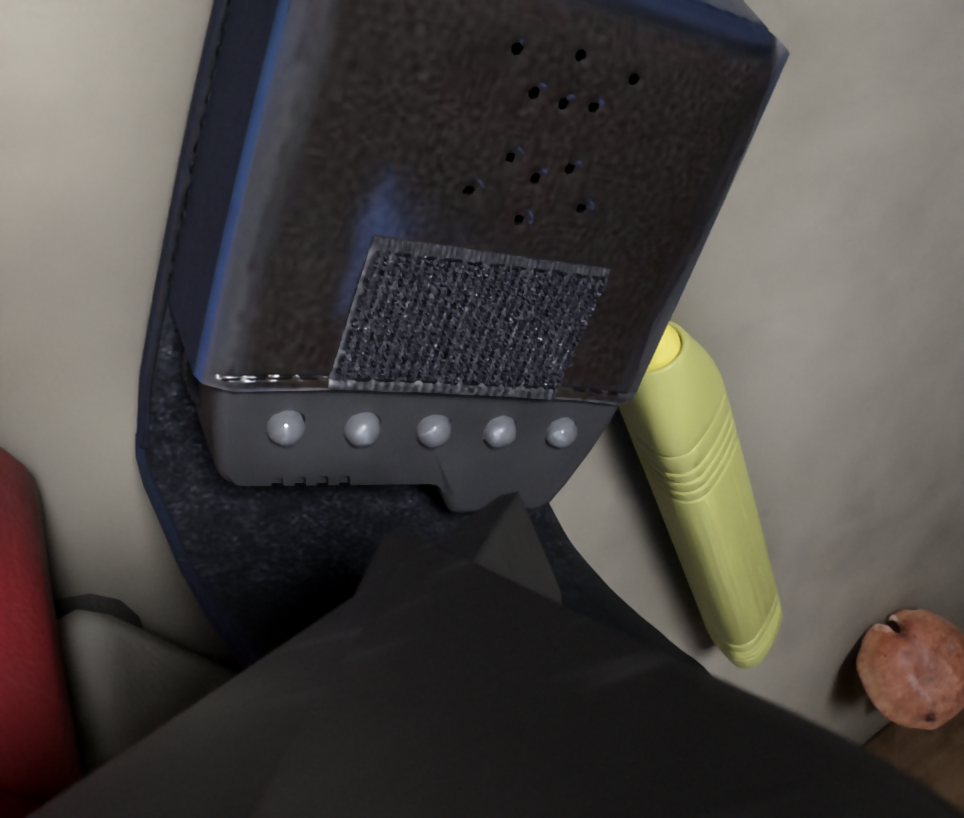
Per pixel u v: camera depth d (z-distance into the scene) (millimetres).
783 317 193
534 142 106
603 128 109
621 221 118
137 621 165
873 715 356
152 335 125
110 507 151
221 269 104
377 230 105
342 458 126
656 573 228
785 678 297
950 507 278
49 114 112
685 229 125
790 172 170
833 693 323
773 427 214
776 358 200
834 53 158
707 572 203
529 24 98
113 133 117
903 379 226
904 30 161
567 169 114
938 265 206
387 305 112
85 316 130
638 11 104
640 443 180
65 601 157
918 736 360
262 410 116
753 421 209
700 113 114
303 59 92
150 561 161
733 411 204
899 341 216
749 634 224
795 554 252
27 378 132
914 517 271
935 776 349
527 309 121
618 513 208
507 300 118
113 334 134
